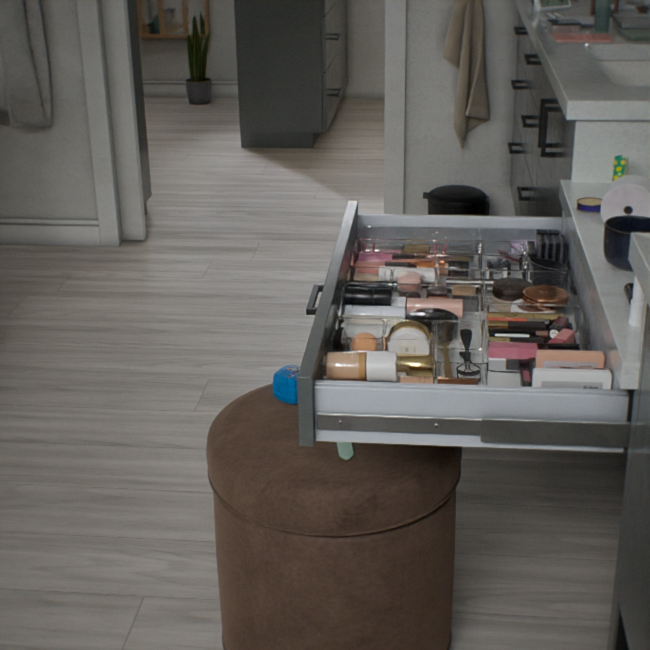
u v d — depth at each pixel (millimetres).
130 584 2179
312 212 4438
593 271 1602
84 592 2157
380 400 1405
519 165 3405
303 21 5167
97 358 3169
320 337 1500
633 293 1404
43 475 2570
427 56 3703
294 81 5282
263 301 3557
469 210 3657
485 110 3697
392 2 3633
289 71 5266
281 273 3793
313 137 5415
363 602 1741
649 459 1237
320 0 5122
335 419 1417
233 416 1874
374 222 2072
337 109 6233
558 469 2562
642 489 1274
